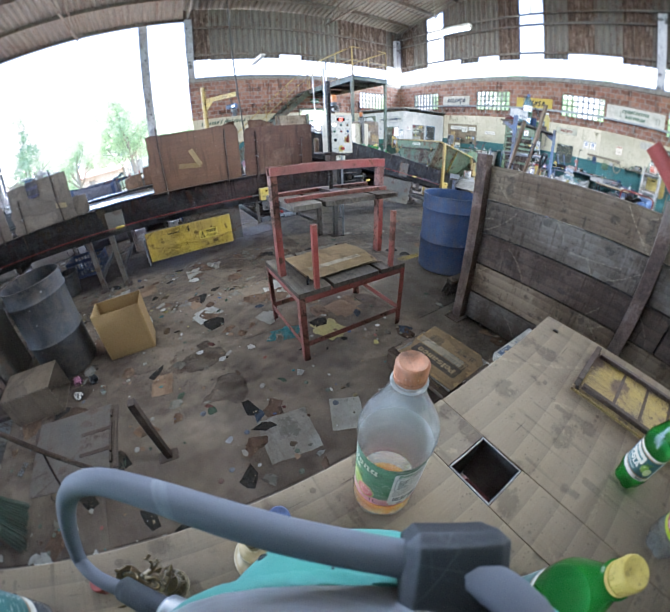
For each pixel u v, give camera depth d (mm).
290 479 1067
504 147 8826
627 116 5132
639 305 880
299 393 1481
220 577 255
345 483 378
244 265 2925
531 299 1489
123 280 2801
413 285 2429
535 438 399
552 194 1196
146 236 2556
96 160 20374
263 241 3530
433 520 316
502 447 398
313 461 1140
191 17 7481
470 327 1889
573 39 5478
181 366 1657
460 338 1796
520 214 1403
